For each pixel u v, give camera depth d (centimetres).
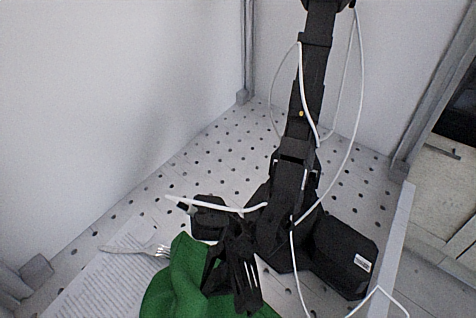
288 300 43.5
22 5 33.6
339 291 43.4
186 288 36.5
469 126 76.5
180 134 69.6
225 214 29.9
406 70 54.2
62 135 43.7
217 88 76.3
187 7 56.3
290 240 43.4
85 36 41.2
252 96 89.4
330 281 44.5
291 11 65.7
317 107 30.7
